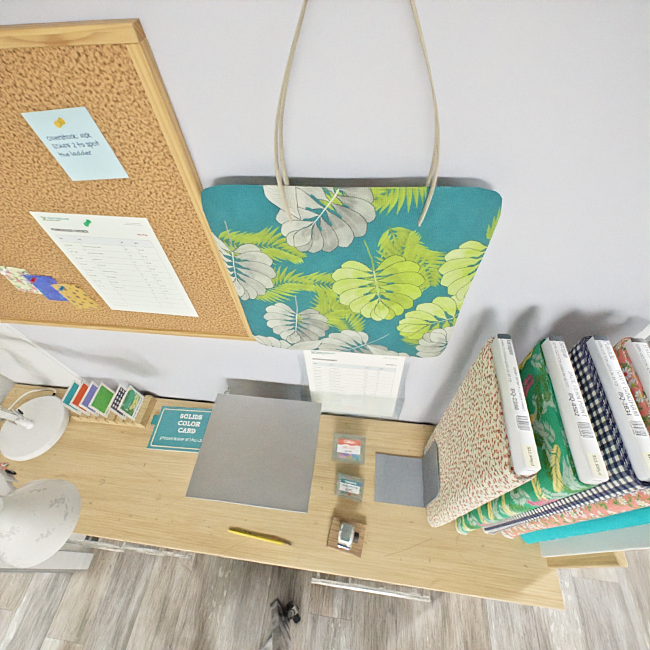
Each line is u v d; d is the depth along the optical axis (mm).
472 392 579
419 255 442
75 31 320
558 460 436
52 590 1549
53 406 1101
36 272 644
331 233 432
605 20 282
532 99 332
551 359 483
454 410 681
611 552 609
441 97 341
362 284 493
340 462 968
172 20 318
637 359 469
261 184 446
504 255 488
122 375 1028
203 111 381
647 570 1453
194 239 524
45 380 1147
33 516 561
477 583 794
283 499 737
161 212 490
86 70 352
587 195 402
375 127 371
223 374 932
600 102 327
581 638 1347
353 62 327
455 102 343
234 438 820
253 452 798
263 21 310
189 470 982
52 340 896
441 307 519
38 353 974
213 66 344
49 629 1470
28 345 939
